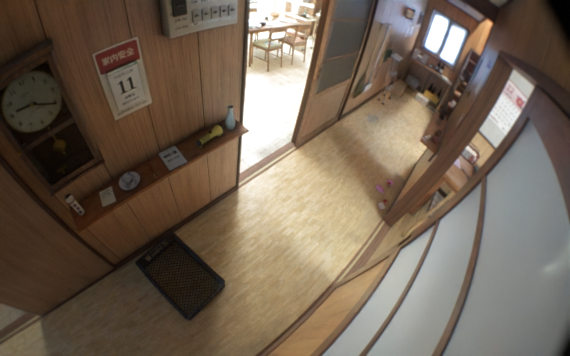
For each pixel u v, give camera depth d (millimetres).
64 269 1393
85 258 1487
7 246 923
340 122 2957
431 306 348
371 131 2882
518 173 231
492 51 648
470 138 967
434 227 650
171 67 989
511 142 292
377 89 3372
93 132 949
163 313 1635
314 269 1831
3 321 1379
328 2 1321
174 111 1192
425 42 3156
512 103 890
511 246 180
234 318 1622
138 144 1182
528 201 165
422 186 1518
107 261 1659
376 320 564
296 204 2202
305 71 3827
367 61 2330
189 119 1303
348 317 779
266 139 2715
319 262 1865
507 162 303
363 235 1992
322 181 2361
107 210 1102
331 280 1766
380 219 2083
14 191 812
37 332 1405
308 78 1982
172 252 1934
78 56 673
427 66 3264
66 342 1406
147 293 1723
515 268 143
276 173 2420
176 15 742
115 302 1662
